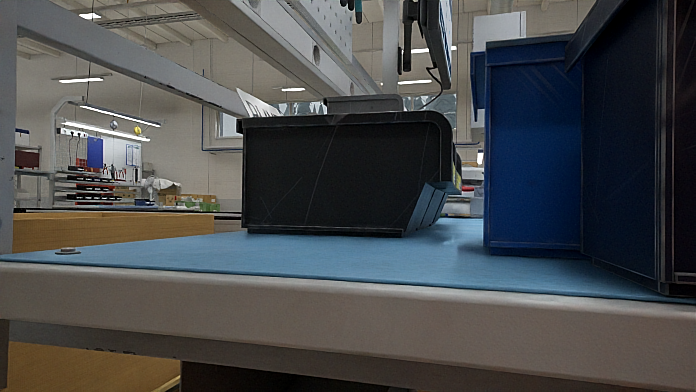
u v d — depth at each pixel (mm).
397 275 209
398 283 195
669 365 154
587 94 258
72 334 331
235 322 200
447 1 1307
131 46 426
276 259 264
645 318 157
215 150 12862
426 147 453
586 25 226
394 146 461
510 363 168
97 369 1735
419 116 450
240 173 12695
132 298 215
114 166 6755
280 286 195
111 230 1789
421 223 604
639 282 193
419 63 11358
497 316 170
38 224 1496
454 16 11144
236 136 12847
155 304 212
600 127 234
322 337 189
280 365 285
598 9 207
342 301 187
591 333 161
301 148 487
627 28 200
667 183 163
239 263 244
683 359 153
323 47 896
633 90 191
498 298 171
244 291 199
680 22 166
